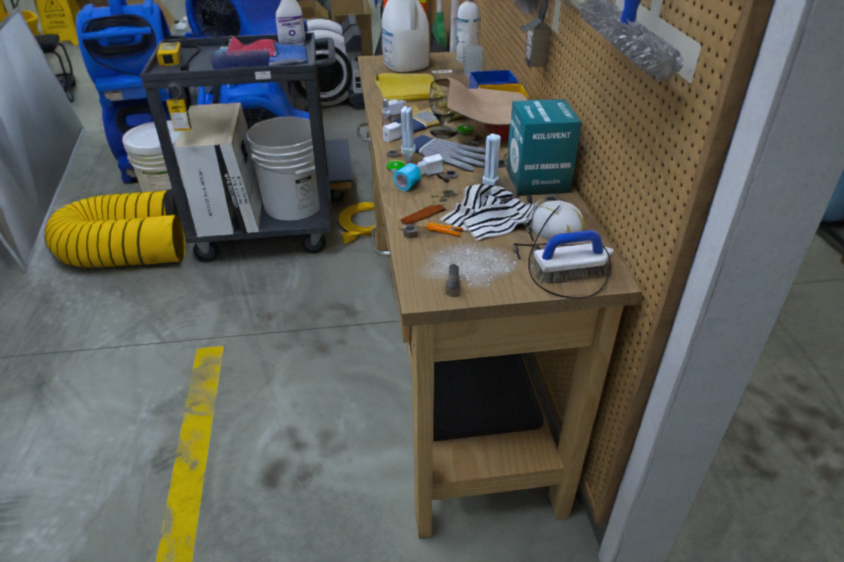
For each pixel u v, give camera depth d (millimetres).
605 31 1186
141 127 3085
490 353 1403
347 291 2660
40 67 3514
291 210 2746
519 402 1892
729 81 939
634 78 1256
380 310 2564
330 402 2184
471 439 1790
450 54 2415
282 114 2937
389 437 2067
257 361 2339
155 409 2158
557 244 1275
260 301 2610
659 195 1199
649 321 1287
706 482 1927
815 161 946
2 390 2224
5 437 2062
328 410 2156
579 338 1413
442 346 1369
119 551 1754
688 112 1071
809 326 2481
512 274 1331
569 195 1586
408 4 2161
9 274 2758
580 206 1544
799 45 830
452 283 1259
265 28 3275
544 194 1589
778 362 2327
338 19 4390
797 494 1890
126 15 2964
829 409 2149
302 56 2427
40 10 5079
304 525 1820
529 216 1491
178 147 2427
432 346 1329
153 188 3037
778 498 1880
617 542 1592
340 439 2060
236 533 1799
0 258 2852
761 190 965
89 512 1848
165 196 2884
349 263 2815
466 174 1671
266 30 3267
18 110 3114
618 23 1157
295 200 2719
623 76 1304
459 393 1920
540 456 1744
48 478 1939
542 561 1733
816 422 2105
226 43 2539
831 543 1764
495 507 1865
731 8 926
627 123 1306
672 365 1233
